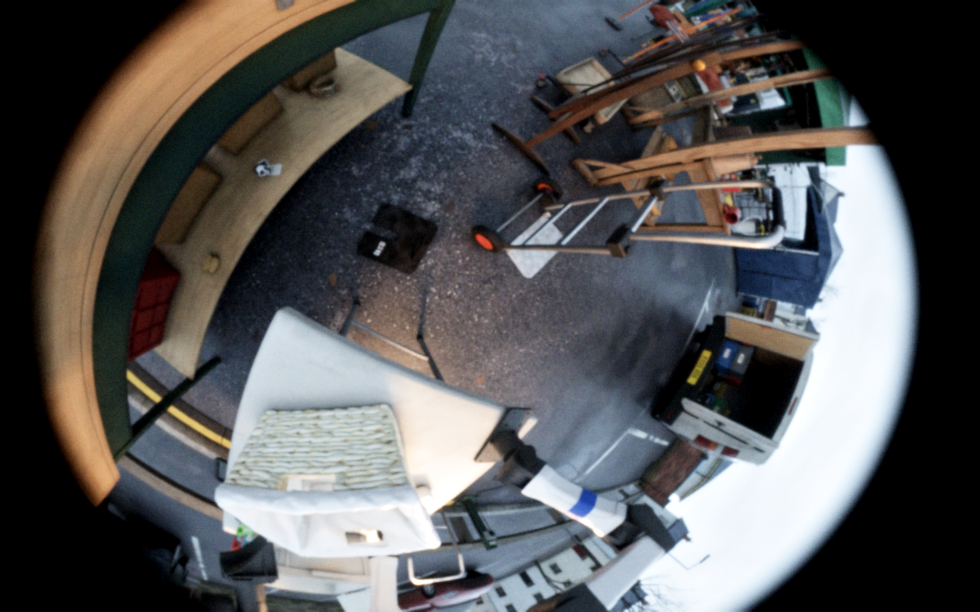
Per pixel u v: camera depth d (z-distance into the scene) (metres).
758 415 1.724
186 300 0.486
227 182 0.469
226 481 0.120
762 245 0.211
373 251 0.946
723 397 2.472
